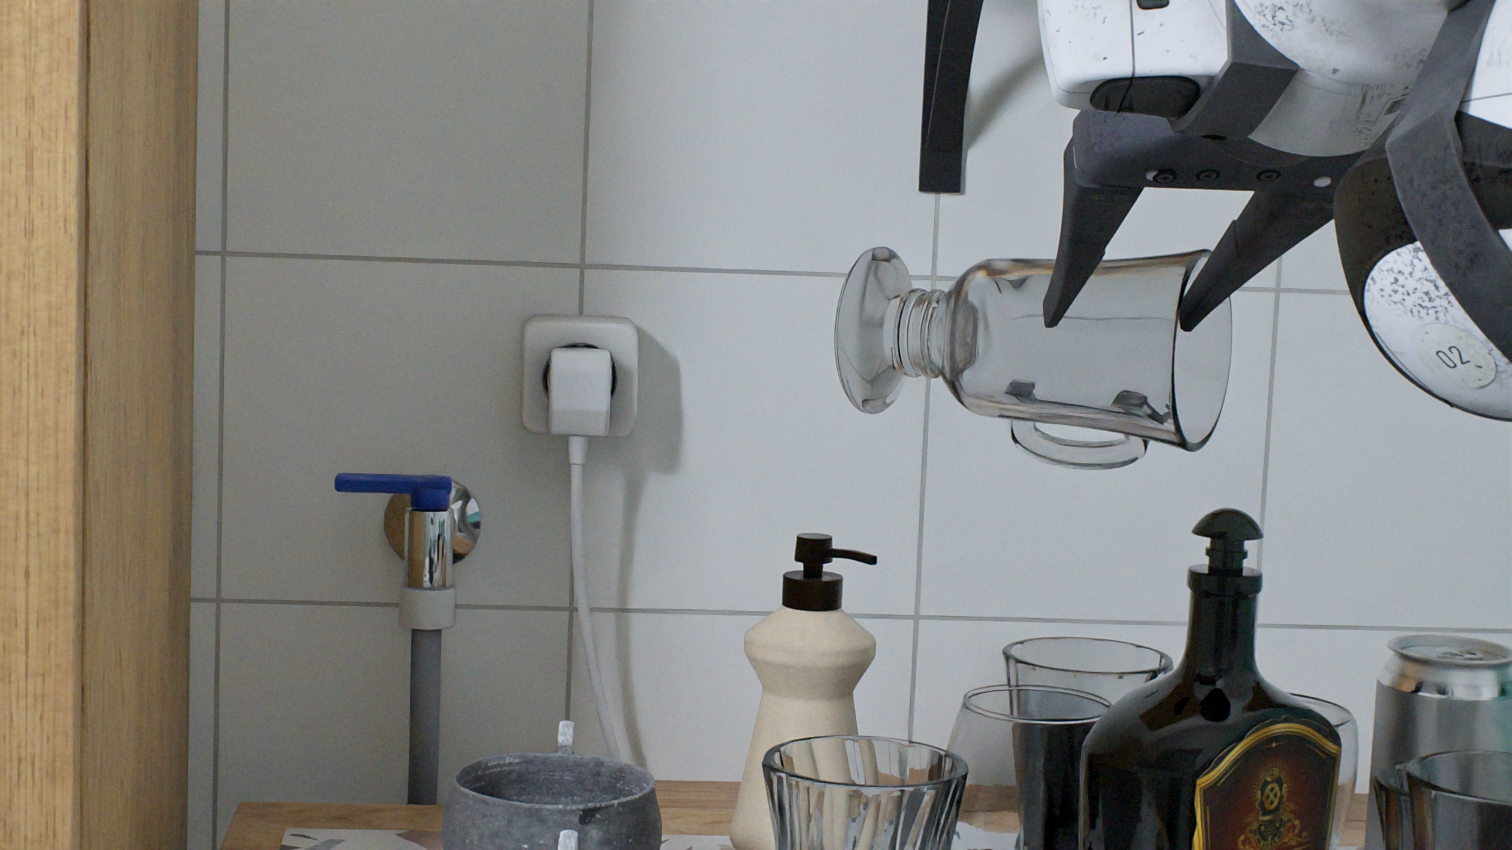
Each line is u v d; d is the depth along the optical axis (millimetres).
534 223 1500
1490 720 1200
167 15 1348
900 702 1553
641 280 1509
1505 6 722
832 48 1499
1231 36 787
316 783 1534
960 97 1481
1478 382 702
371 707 1530
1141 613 1557
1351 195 711
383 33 1479
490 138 1491
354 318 1499
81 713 1163
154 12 1303
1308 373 1545
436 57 1483
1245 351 1541
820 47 1498
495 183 1495
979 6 1435
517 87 1489
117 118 1200
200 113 1477
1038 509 1544
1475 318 681
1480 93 695
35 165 1110
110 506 1214
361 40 1479
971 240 1520
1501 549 1569
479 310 1504
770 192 1507
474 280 1501
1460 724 1199
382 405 1507
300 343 1499
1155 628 1559
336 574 1518
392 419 1508
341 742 1531
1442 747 1201
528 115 1491
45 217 1113
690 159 1501
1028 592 1550
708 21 1492
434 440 1512
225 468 1505
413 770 1493
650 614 1535
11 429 1124
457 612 1526
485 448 1515
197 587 1513
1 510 1128
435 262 1498
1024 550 1547
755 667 1357
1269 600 1562
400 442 1511
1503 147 672
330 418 1506
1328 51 781
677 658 1540
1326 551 1561
